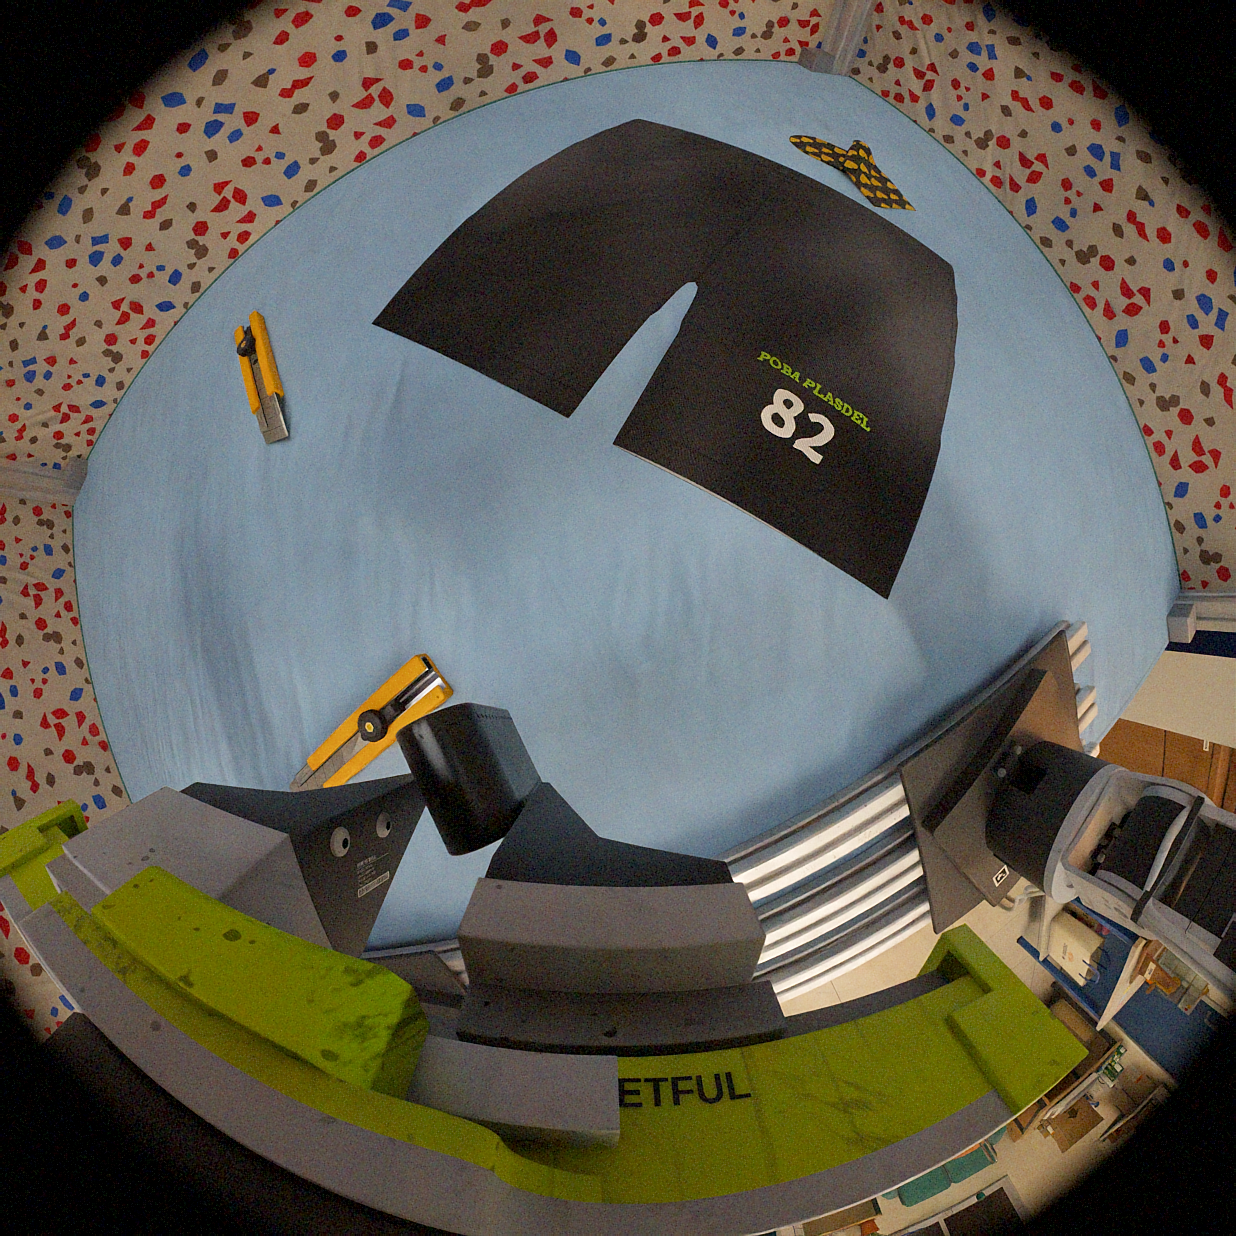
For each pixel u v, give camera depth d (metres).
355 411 0.246
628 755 0.249
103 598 0.266
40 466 0.177
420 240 0.238
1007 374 0.226
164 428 0.253
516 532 0.246
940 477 0.235
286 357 0.246
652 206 0.229
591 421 0.241
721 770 0.248
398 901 0.261
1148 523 0.222
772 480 0.237
